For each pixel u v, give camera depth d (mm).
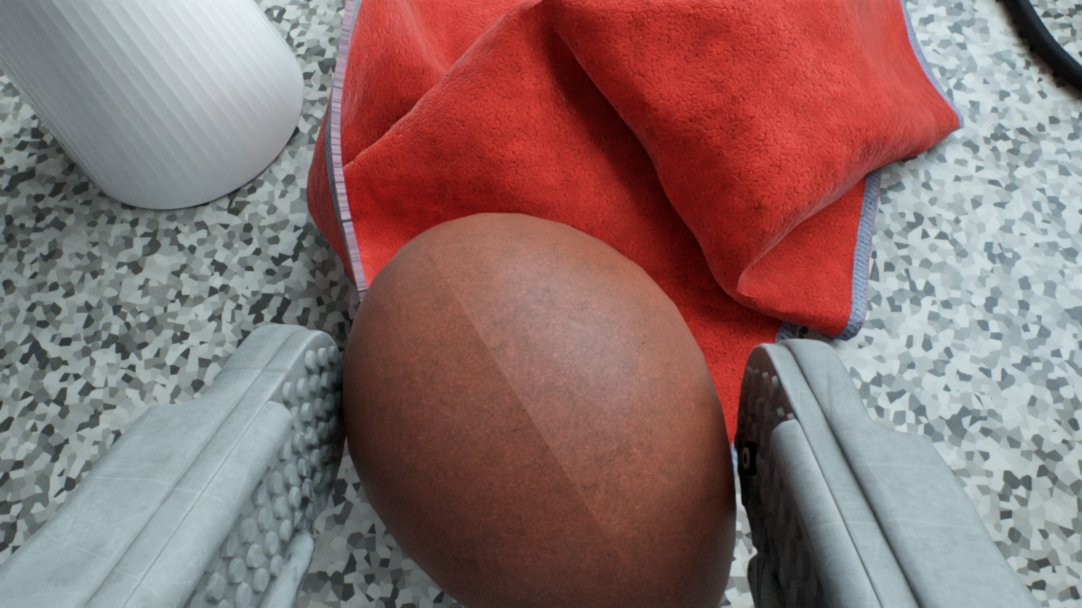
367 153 190
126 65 164
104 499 72
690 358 103
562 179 183
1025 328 189
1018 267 195
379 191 193
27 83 166
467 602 102
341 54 159
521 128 180
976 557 64
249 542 83
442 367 93
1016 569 167
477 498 90
